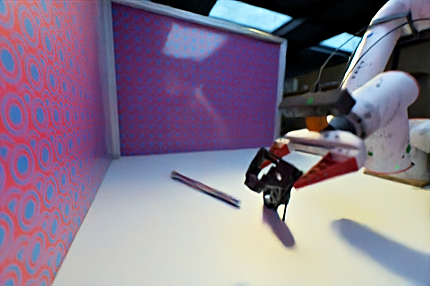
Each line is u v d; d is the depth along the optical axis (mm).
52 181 238
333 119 298
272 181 273
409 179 608
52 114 248
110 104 864
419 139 589
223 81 1125
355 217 392
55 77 263
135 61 907
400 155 335
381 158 349
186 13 947
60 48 288
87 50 468
